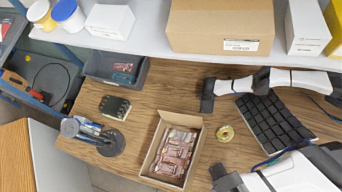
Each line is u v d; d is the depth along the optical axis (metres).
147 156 0.879
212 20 0.573
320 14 0.429
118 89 1.323
